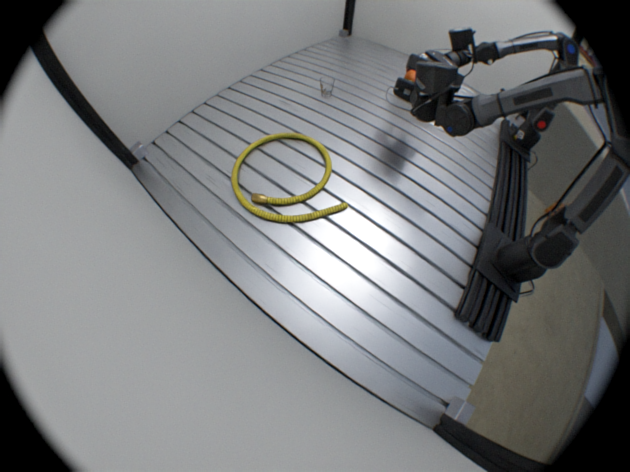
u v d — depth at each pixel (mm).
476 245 397
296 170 466
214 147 497
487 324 300
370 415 171
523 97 166
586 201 142
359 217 419
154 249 163
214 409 57
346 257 385
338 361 312
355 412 156
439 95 276
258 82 630
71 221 69
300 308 347
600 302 884
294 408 99
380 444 109
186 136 520
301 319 340
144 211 250
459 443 184
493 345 895
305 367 204
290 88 611
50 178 68
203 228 405
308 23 665
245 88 615
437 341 321
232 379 86
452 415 244
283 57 715
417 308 346
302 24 649
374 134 521
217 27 432
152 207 337
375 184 453
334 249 391
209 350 96
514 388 765
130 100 385
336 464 64
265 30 559
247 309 270
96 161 197
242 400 75
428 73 267
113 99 344
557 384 696
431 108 320
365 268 377
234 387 81
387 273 373
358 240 408
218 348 106
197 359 80
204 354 88
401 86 380
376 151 495
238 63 584
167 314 93
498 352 874
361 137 514
